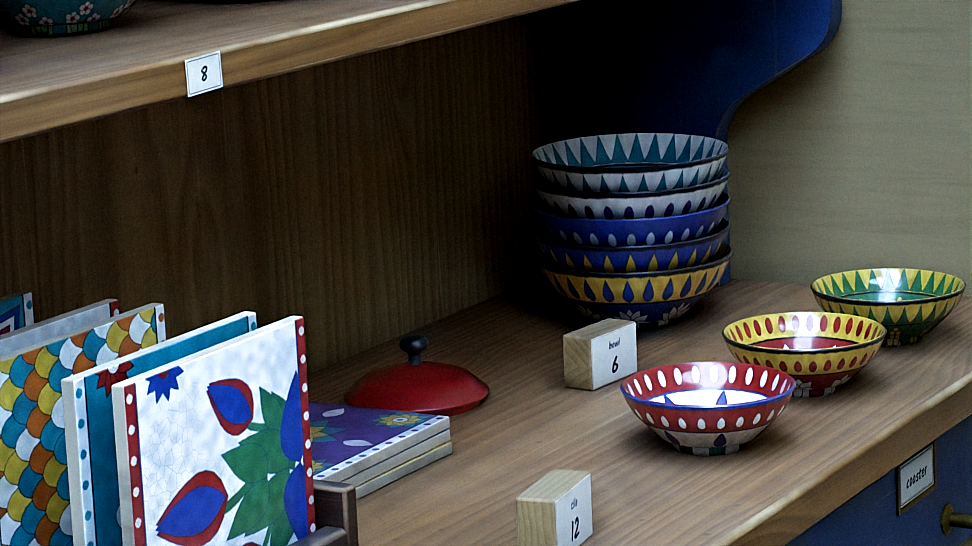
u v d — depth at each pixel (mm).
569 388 1815
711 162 1934
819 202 2105
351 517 1370
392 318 1981
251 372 1313
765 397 1675
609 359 1817
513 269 2136
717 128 2081
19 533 1308
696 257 1942
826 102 2085
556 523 1438
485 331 1993
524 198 2144
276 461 1337
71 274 1652
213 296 1783
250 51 1369
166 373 1253
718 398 1694
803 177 2108
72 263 1652
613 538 1486
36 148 1616
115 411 1231
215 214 1779
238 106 1794
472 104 2063
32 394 1309
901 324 1863
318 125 1879
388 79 1955
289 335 1340
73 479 1253
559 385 1825
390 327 1979
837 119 2083
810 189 2106
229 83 1356
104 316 1402
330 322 1909
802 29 2027
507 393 1810
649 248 1919
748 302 2047
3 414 1292
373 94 1939
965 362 1836
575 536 1465
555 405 1773
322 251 1894
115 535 1276
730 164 2139
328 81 1887
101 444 1262
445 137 2031
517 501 1443
